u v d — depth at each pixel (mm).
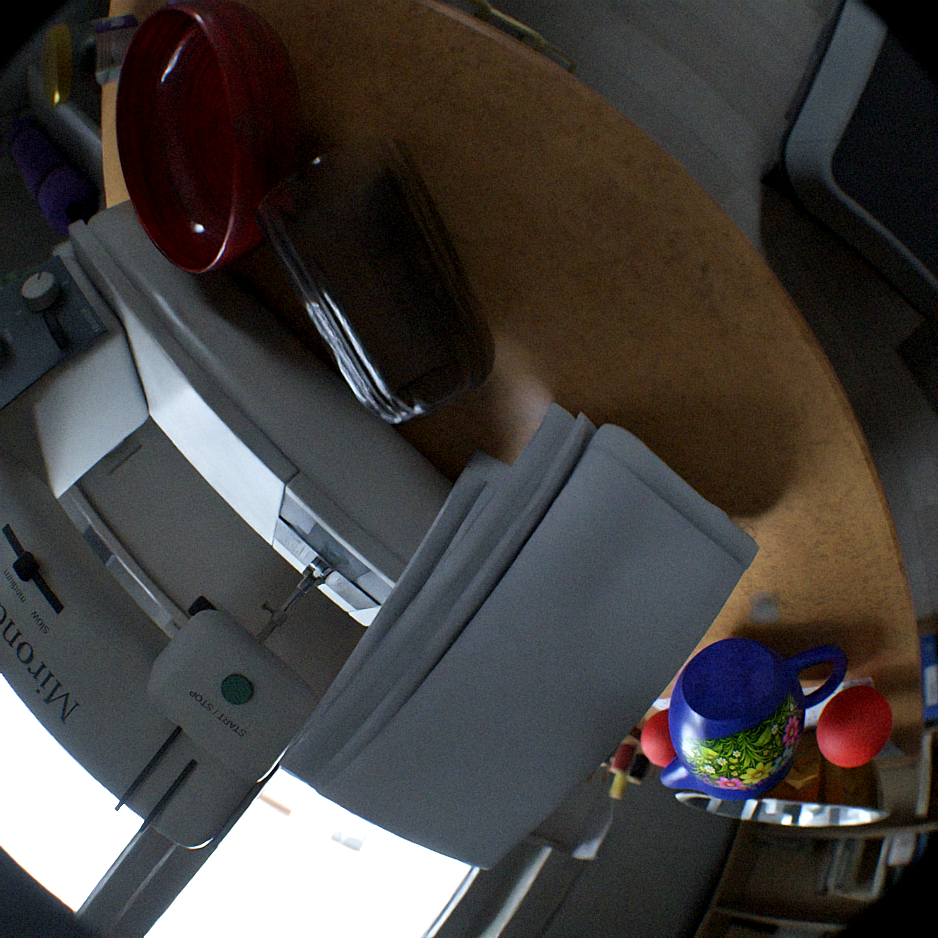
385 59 105
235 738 153
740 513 163
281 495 212
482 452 183
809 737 228
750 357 120
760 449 139
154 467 568
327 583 298
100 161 355
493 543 168
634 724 141
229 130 144
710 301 116
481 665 139
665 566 145
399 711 147
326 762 151
